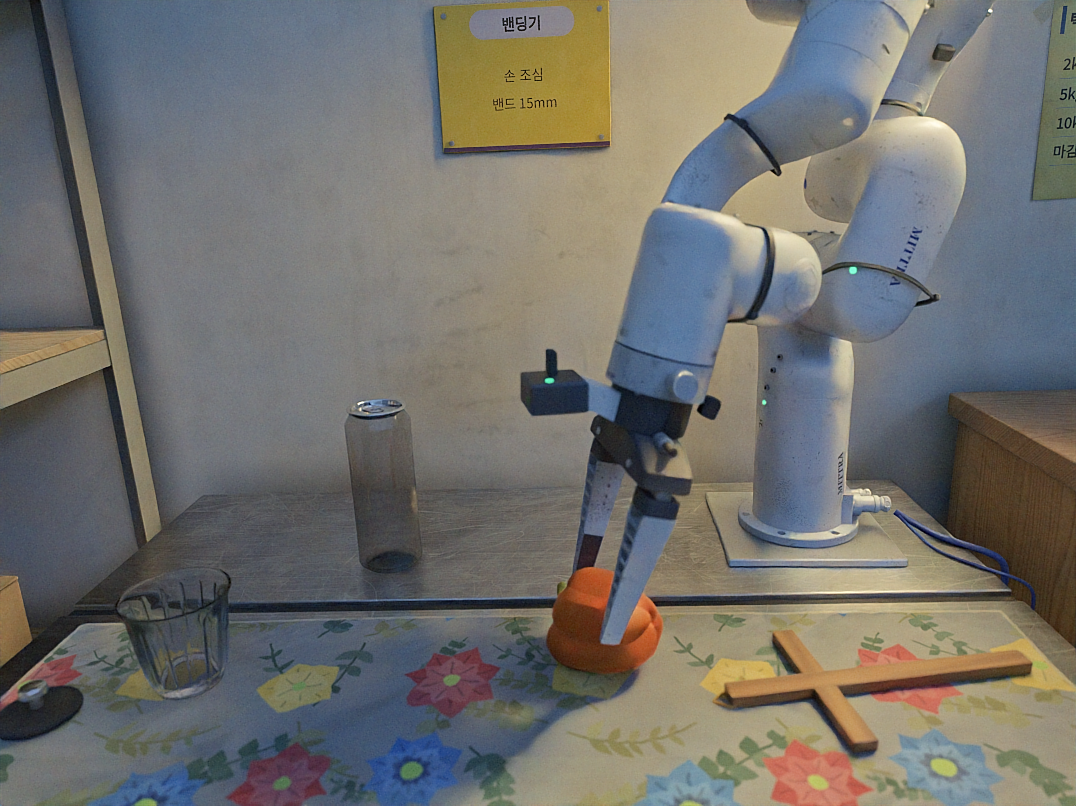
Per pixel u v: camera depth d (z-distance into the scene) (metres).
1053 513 0.771
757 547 0.789
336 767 0.521
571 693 0.587
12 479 1.051
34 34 0.895
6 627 0.921
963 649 0.621
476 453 1.016
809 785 0.489
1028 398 0.911
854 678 0.574
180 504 1.052
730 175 0.642
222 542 0.870
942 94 0.876
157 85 0.905
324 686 0.608
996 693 0.568
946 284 0.934
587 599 0.591
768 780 0.495
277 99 0.904
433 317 0.968
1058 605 0.768
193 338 0.987
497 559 0.804
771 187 0.911
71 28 0.891
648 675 0.604
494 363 0.982
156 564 0.824
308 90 0.900
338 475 1.032
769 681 0.574
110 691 0.612
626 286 0.949
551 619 0.688
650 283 0.525
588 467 0.642
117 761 0.536
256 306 0.973
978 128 0.884
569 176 0.916
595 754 0.524
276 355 0.989
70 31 0.892
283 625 0.696
